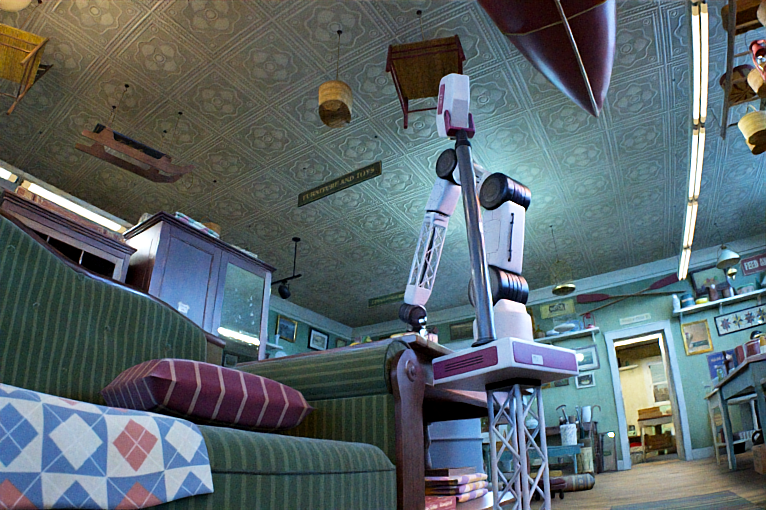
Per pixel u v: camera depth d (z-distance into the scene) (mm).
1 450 311
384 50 3027
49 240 2585
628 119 3559
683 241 4595
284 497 600
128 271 2944
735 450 4513
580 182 4488
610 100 3369
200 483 480
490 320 1195
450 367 1244
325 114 2530
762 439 2656
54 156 3906
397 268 6507
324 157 4173
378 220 5259
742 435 3170
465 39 2918
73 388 913
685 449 5229
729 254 4847
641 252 6032
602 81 2403
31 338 858
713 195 4578
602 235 5568
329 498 679
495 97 3435
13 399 345
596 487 3726
